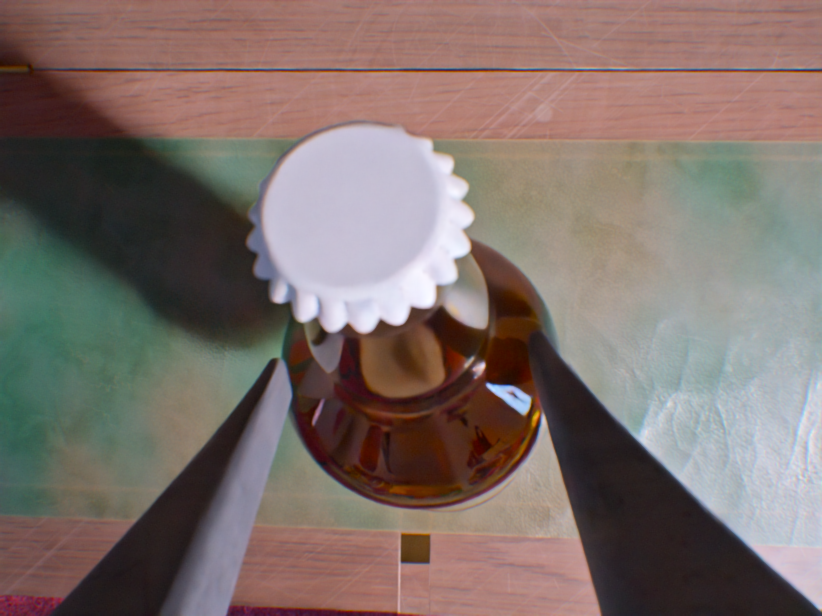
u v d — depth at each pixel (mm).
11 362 423
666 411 401
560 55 396
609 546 100
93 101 413
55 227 418
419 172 94
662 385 400
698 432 400
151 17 409
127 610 98
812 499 398
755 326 395
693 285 397
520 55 397
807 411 396
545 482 407
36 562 428
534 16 396
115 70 415
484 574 412
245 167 409
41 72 415
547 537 408
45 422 423
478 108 400
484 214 402
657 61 393
